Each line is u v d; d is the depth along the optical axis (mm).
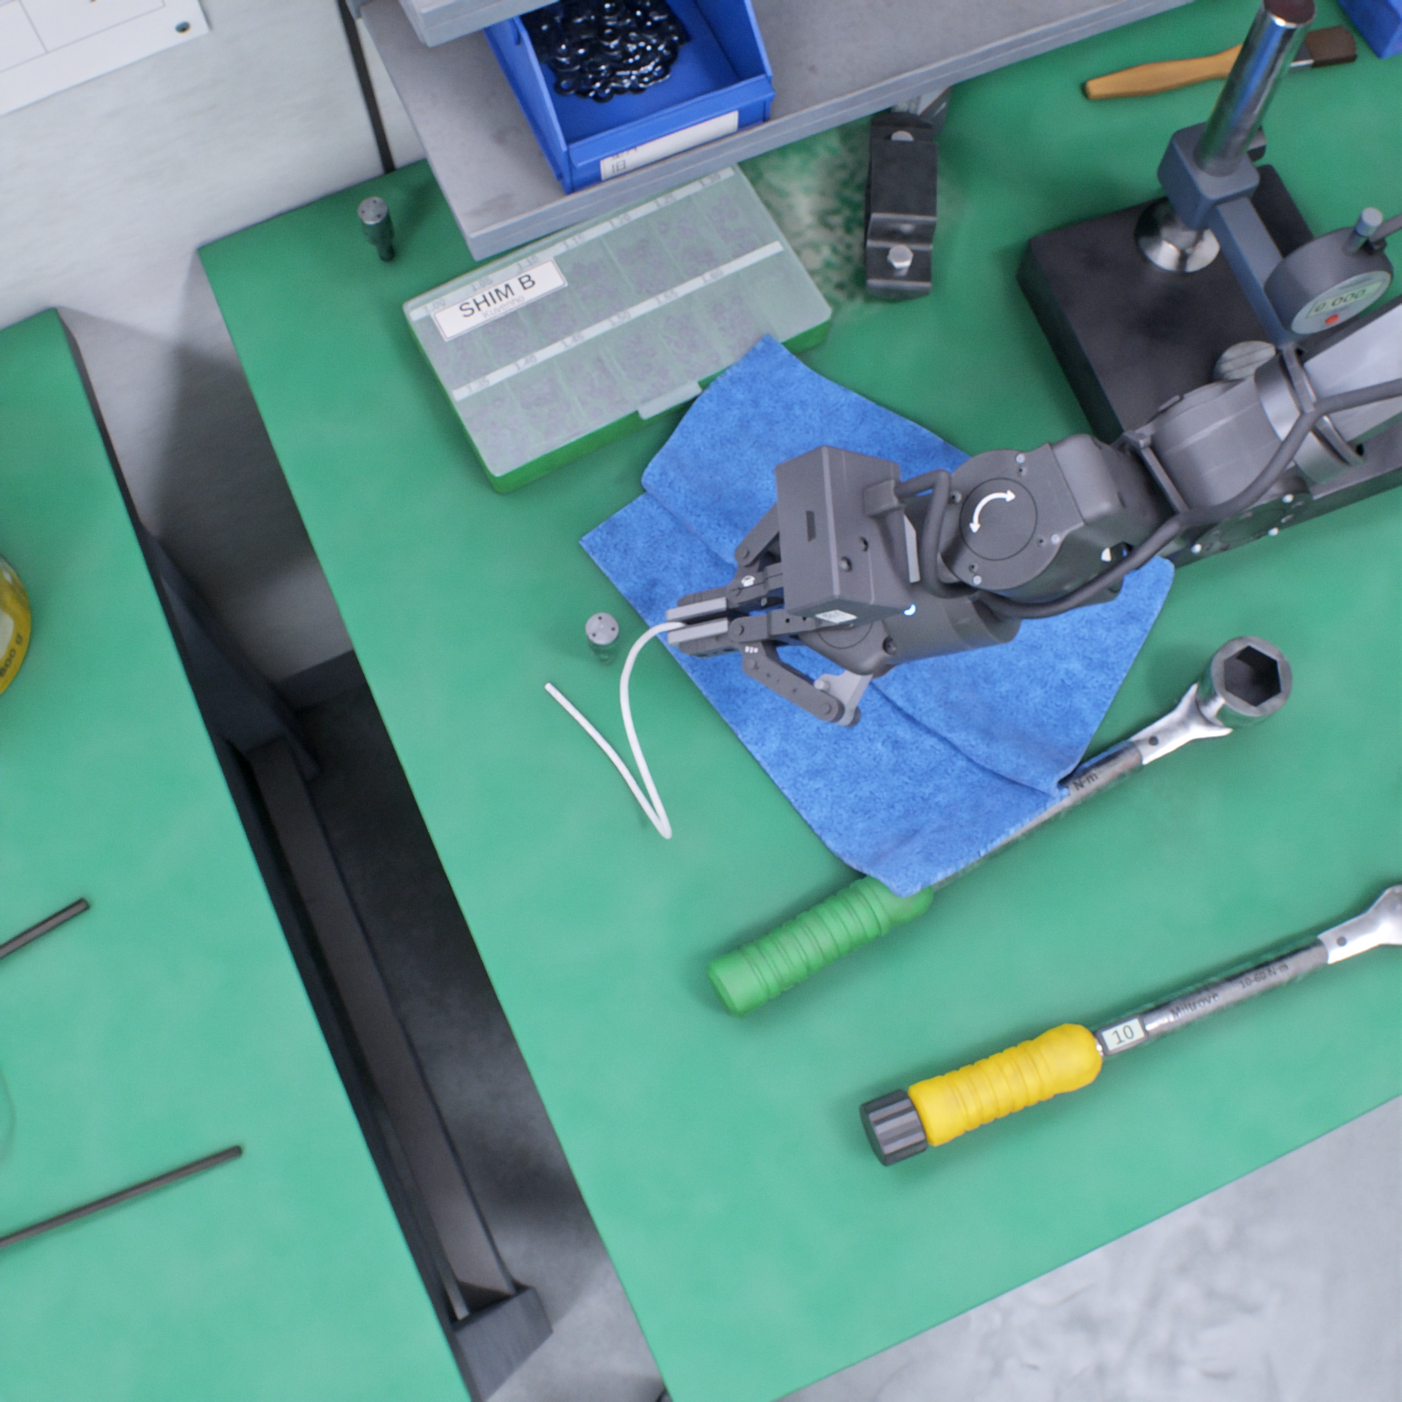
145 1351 806
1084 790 863
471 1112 1639
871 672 786
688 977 858
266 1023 852
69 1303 812
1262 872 872
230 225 978
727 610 831
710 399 929
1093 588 694
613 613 913
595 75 799
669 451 920
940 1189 828
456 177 792
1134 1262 1595
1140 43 1017
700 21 812
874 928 837
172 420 1145
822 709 790
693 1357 806
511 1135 1632
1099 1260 1596
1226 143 821
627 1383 1567
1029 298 959
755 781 887
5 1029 850
